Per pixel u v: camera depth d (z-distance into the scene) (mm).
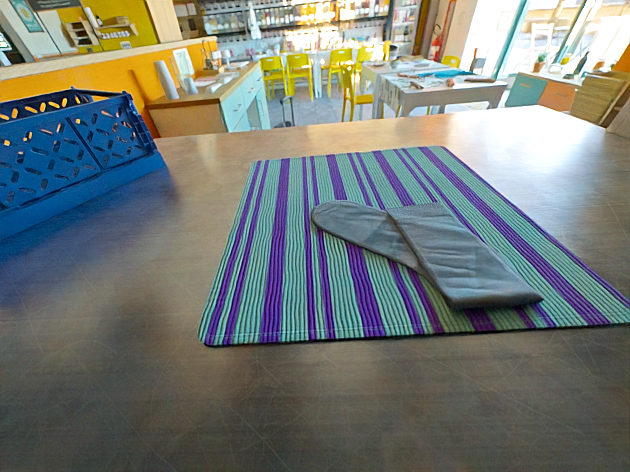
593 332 181
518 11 3599
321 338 191
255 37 5162
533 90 2939
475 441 141
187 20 5510
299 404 162
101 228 336
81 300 244
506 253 240
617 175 330
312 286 229
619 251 235
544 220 276
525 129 472
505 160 387
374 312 204
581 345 175
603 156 371
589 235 253
